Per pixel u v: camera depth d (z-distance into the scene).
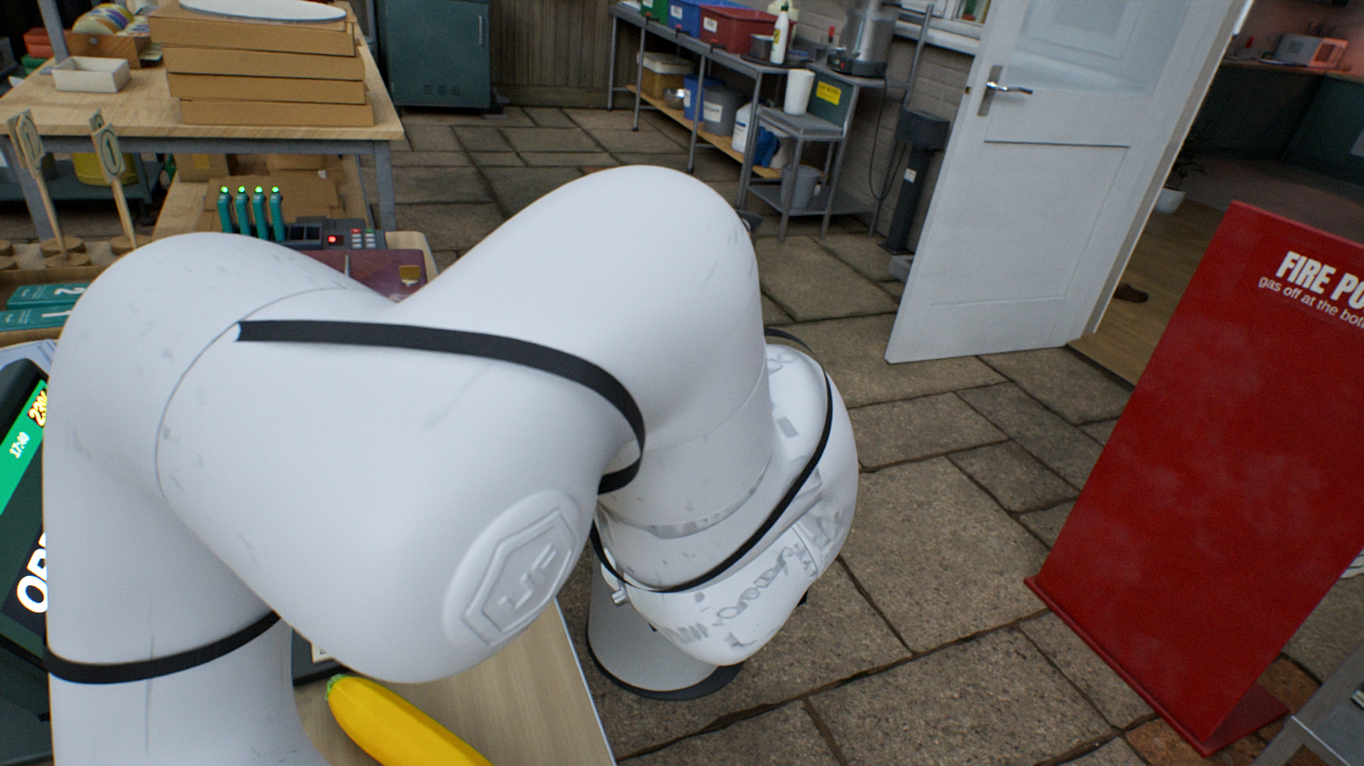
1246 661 1.422
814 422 0.309
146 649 0.251
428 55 4.763
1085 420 2.639
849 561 1.876
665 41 5.825
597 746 0.595
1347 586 2.036
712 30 4.193
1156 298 3.785
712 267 0.199
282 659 0.304
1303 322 1.272
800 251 3.724
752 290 0.216
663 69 5.370
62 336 0.207
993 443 2.438
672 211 0.200
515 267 0.181
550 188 4.071
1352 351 1.214
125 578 0.236
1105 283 3.146
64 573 0.231
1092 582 1.712
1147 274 4.092
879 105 4.008
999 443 2.434
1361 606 1.973
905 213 3.768
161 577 0.242
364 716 0.553
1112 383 2.909
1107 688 1.637
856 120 4.195
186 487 0.171
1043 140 2.495
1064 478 2.311
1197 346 1.437
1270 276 1.309
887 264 3.722
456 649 0.165
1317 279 1.246
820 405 0.313
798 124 3.601
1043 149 2.533
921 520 2.050
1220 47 2.681
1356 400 1.217
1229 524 1.421
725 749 1.403
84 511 0.222
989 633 1.734
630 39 5.708
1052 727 1.534
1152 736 1.546
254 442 0.160
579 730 0.605
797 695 1.525
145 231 2.988
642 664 1.438
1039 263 2.826
